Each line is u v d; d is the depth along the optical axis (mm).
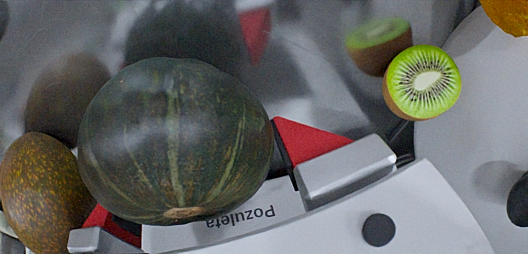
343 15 79
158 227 130
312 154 59
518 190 52
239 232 137
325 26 82
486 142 92
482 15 70
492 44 71
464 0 78
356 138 196
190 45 72
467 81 100
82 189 66
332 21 81
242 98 54
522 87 55
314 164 51
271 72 97
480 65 86
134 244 65
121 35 56
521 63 51
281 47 86
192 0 58
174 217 58
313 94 120
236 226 140
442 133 133
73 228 52
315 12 75
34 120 57
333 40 90
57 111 64
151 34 62
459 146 118
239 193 56
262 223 143
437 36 103
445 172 138
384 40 98
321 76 109
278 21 75
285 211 151
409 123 193
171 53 71
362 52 101
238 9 66
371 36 93
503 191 78
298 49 90
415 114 94
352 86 124
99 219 55
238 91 55
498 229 80
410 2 78
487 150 92
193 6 60
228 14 67
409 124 195
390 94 100
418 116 93
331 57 99
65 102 63
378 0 75
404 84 98
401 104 97
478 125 97
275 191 161
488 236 92
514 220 52
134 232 67
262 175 62
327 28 84
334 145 59
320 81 112
